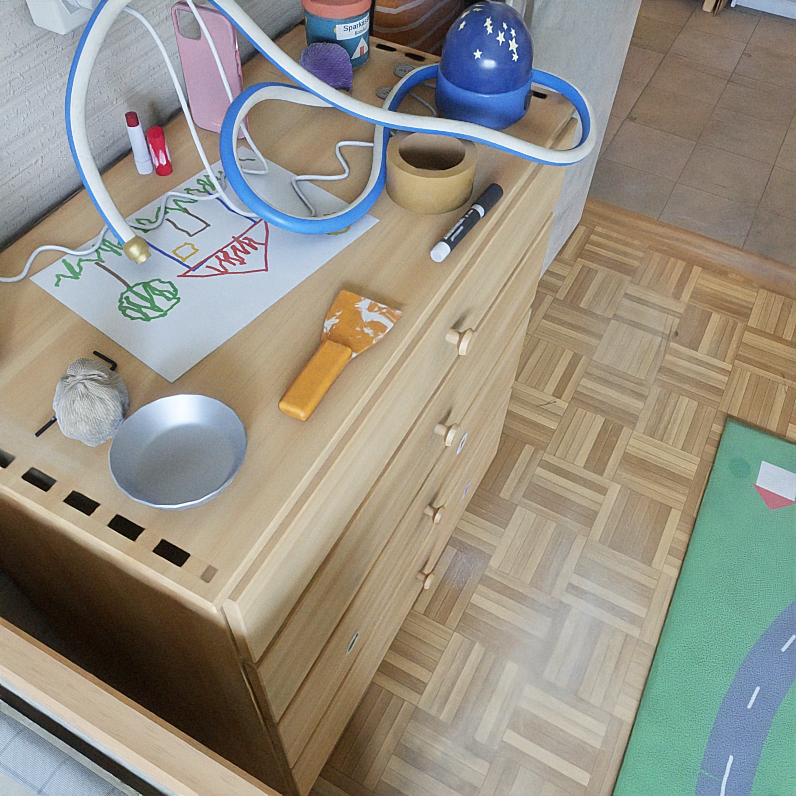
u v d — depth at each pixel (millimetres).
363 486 774
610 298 2055
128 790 775
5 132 755
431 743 1353
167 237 807
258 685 744
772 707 1404
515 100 914
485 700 1401
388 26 1231
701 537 1609
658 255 2168
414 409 836
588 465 1724
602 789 1316
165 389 684
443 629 1480
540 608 1513
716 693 1414
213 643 701
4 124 750
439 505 1240
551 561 1576
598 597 1531
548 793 1310
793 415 1831
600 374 1890
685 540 1616
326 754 1222
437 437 1008
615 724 1383
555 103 991
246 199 777
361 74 1018
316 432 661
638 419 1808
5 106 743
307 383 674
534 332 1969
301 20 1103
